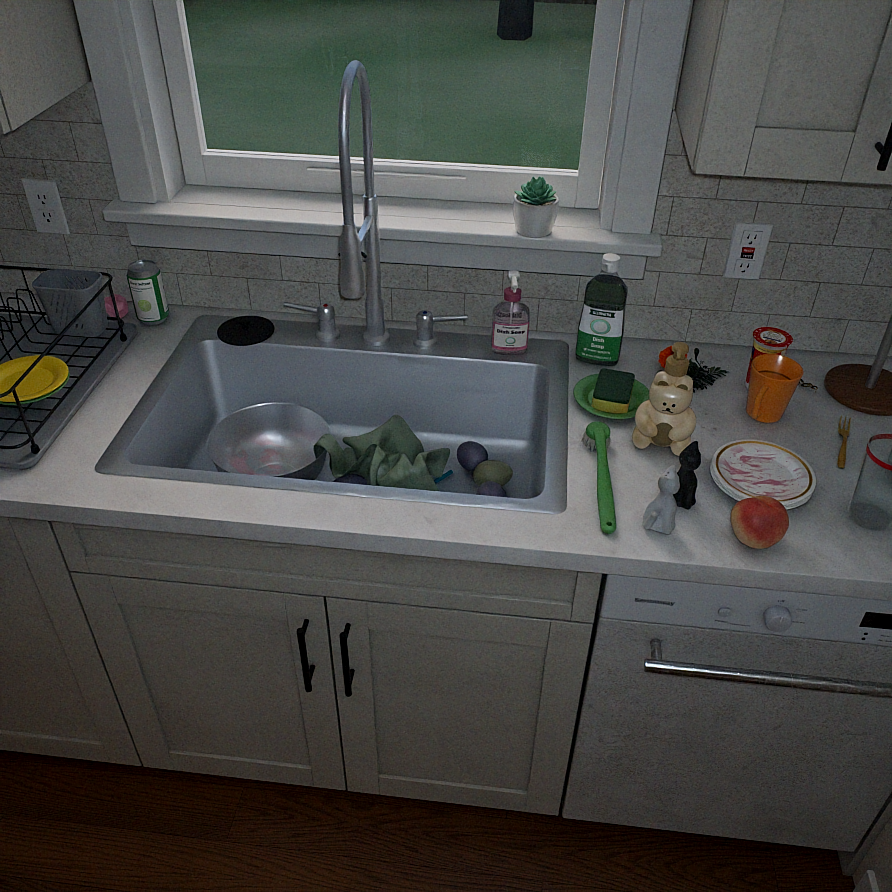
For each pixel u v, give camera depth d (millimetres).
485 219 1659
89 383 1603
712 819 1734
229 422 1700
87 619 1581
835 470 1442
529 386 1709
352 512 1344
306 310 1716
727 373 1667
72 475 1403
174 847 1846
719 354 1721
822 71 1149
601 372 1593
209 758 1826
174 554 1445
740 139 1208
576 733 1625
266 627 1538
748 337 1735
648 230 1610
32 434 1428
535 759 1685
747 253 1618
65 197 1719
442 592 1415
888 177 1217
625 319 1742
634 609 1371
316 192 1750
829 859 1846
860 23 1109
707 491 1395
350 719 1673
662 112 1476
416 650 1529
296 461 1735
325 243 1706
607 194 1592
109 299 1770
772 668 1427
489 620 1444
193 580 1469
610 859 1840
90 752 1868
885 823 1681
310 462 1719
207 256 1764
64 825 1881
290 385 1776
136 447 1482
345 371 1738
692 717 1534
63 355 1622
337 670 1580
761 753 1577
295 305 1713
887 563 1274
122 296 1849
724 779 1642
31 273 1839
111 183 1688
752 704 1492
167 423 1602
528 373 1690
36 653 1672
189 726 1771
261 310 1830
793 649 1392
